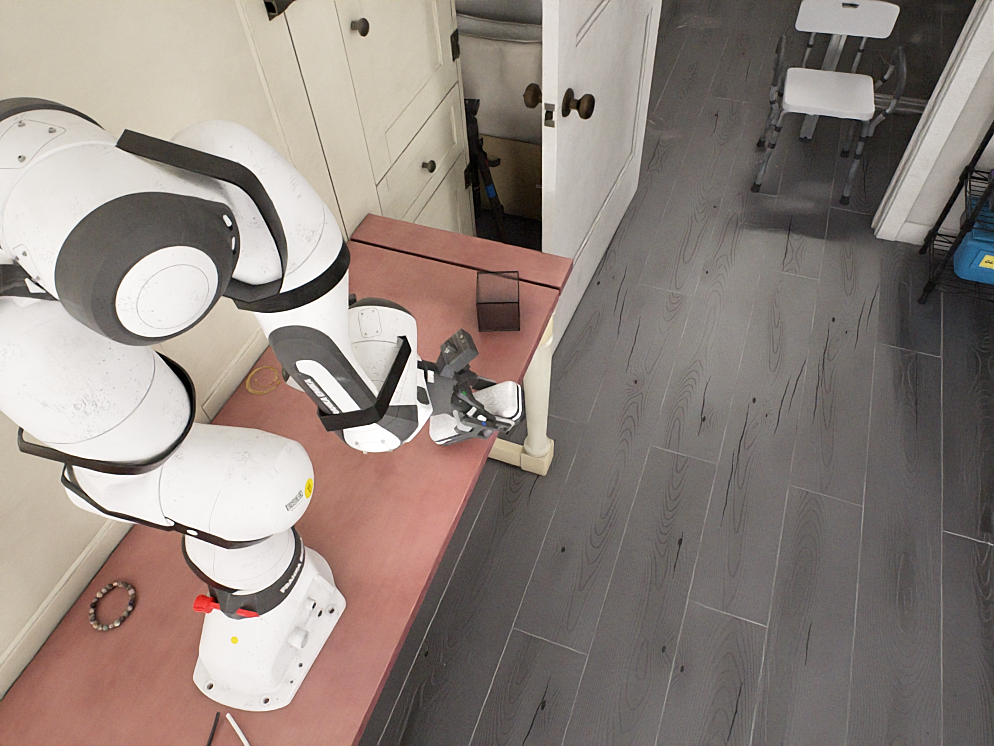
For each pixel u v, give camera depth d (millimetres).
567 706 1586
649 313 2320
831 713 1554
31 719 904
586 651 1659
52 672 940
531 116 2324
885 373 2126
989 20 1889
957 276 2241
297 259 587
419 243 1444
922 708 1553
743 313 2302
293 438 1158
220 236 470
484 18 2423
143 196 435
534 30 2235
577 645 1669
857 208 2601
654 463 1967
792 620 1683
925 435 1985
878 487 1891
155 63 904
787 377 2133
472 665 1651
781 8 3586
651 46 2208
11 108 475
